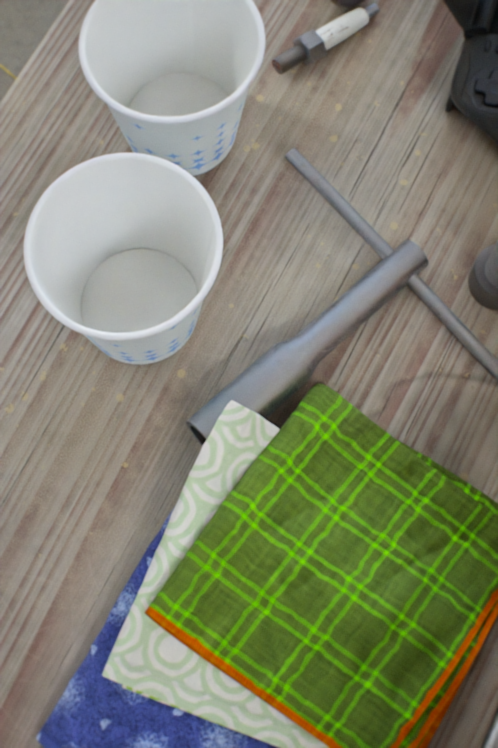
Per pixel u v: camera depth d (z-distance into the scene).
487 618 0.549
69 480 0.576
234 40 0.582
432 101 0.634
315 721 0.519
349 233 0.612
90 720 0.527
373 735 0.518
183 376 0.591
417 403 0.587
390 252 0.594
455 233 0.613
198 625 0.530
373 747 0.517
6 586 0.562
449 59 0.641
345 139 0.627
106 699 0.530
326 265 0.607
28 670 0.551
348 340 0.596
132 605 0.534
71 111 0.632
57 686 0.549
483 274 0.585
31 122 0.630
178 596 0.526
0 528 0.569
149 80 0.627
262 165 0.623
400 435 0.583
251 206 0.616
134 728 0.526
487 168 0.623
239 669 0.526
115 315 0.592
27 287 0.604
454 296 0.603
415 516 0.561
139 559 0.566
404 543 0.554
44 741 0.527
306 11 0.650
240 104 0.563
